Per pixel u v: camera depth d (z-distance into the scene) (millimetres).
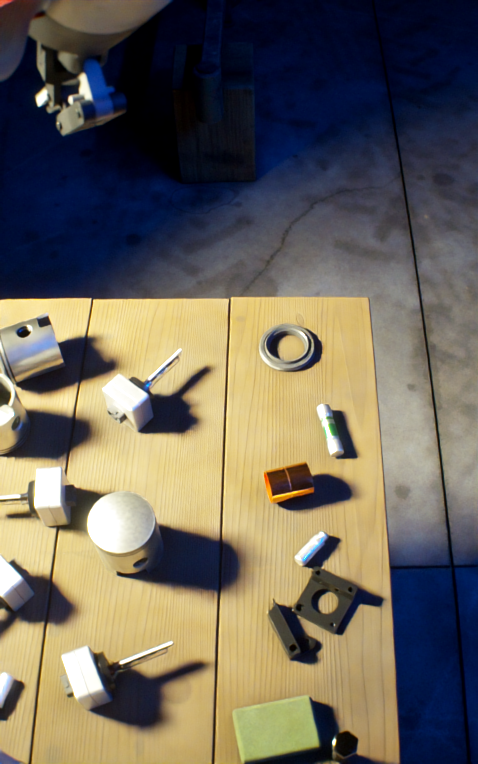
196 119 1969
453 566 1546
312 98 2343
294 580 710
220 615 694
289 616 692
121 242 2036
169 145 2240
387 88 2368
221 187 2136
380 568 714
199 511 750
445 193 2106
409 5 2638
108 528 675
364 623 686
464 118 2282
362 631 682
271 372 834
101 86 407
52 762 624
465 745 1347
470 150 2202
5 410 761
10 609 700
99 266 1993
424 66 2430
